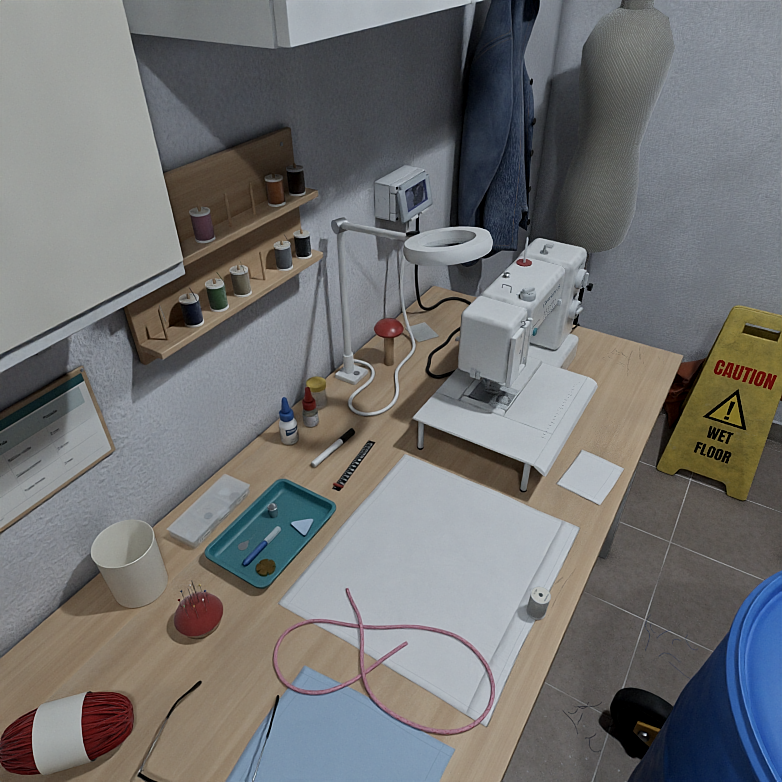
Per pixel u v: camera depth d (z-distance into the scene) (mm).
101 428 931
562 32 2005
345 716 838
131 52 572
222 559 1039
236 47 926
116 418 958
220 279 998
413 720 834
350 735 819
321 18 665
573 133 2154
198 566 1033
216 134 947
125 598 953
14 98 499
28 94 507
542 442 1137
